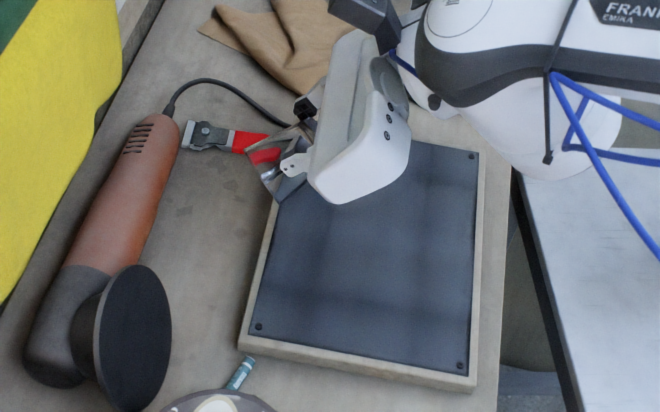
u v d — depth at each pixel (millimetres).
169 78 1017
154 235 866
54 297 732
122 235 789
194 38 1068
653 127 472
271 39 1062
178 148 907
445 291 828
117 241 783
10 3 465
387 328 794
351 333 786
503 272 882
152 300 747
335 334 784
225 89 1015
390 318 801
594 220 1022
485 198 945
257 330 778
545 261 975
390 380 788
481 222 891
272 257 832
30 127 558
